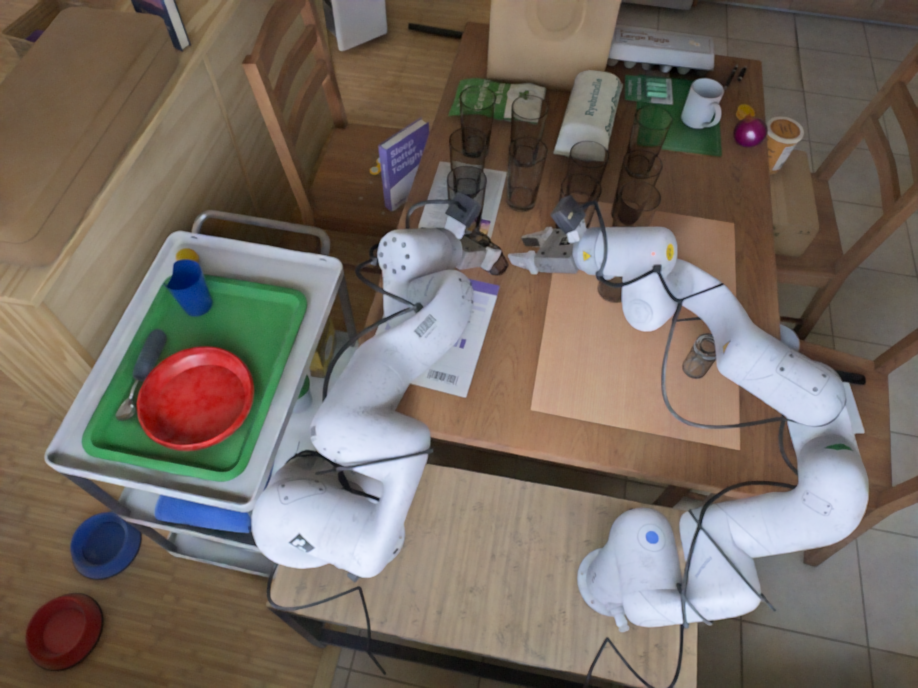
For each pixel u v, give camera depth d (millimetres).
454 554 1318
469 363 1333
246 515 1407
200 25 1689
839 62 3077
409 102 2899
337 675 1699
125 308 1526
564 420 1268
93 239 1372
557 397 1292
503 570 1302
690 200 1578
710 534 975
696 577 966
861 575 1840
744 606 933
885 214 1663
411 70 3019
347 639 1617
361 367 845
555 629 1245
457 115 1735
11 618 1764
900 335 2268
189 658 1717
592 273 1055
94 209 1353
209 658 1717
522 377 1318
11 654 1717
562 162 1644
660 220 1540
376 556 770
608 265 1014
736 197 1585
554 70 1745
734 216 1552
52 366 1477
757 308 1412
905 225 2538
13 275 1258
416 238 972
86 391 1274
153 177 1542
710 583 946
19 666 1703
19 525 1898
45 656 1675
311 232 1452
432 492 1386
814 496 896
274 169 2210
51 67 1413
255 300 1407
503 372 1324
